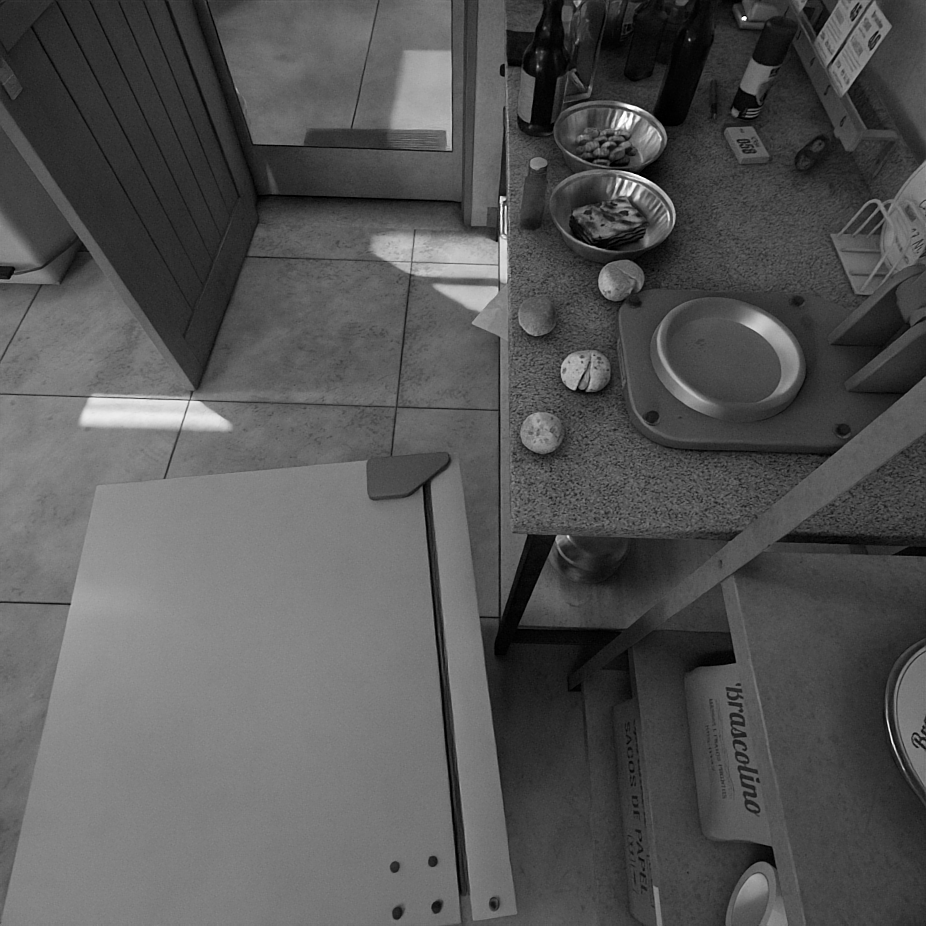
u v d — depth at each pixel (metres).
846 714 0.514
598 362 0.695
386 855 0.518
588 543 1.234
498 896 0.505
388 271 2.082
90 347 1.883
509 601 1.029
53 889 0.501
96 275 2.044
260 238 2.154
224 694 0.581
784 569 0.580
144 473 1.660
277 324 1.948
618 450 0.680
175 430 1.733
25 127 1.074
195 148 1.706
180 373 1.712
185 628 0.612
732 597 0.574
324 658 0.600
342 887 0.506
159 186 1.533
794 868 0.458
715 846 0.773
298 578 0.642
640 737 0.846
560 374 0.734
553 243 0.854
